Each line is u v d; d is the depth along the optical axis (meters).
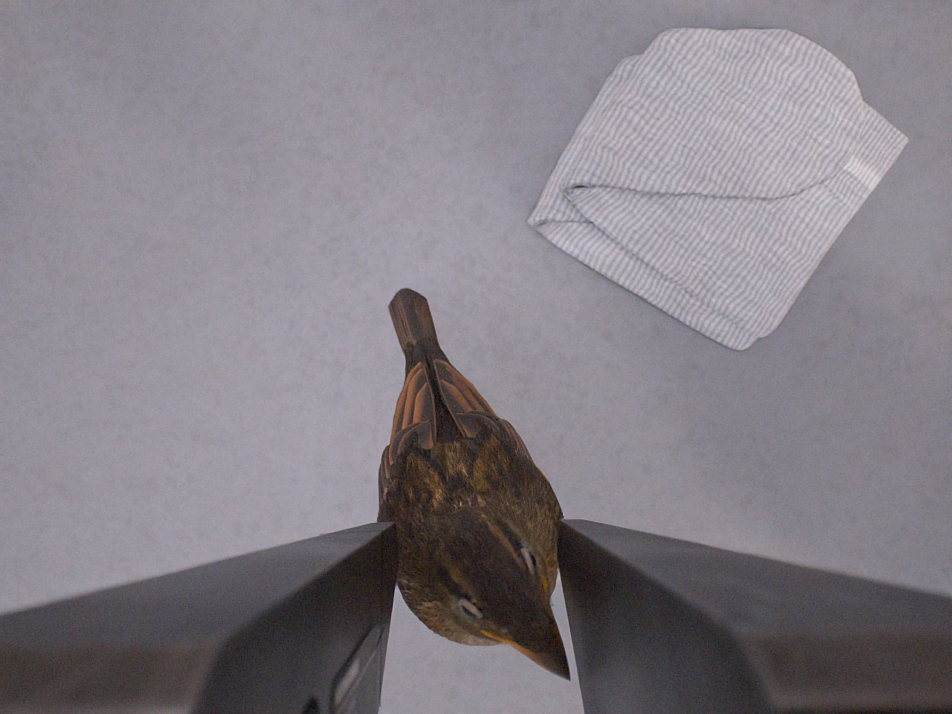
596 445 0.259
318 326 0.263
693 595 0.052
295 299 0.263
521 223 0.257
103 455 0.269
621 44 0.253
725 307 0.243
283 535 0.267
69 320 0.268
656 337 0.256
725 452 0.257
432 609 0.121
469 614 0.105
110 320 0.267
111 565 0.271
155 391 0.267
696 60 0.241
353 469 0.264
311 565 0.072
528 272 0.258
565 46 0.254
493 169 0.257
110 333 0.267
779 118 0.240
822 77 0.241
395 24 0.257
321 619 0.066
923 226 0.250
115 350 0.267
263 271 0.263
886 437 0.254
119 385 0.268
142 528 0.270
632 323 0.257
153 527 0.269
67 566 0.272
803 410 0.255
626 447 0.259
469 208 0.258
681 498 0.258
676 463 0.258
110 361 0.268
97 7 0.262
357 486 0.264
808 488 0.256
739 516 0.257
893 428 0.253
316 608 0.064
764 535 0.257
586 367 0.258
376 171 0.259
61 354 0.268
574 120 0.255
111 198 0.265
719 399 0.256
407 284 0.260
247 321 0.264
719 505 0.258
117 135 0.264
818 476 0.255
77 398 0.269
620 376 0.258
